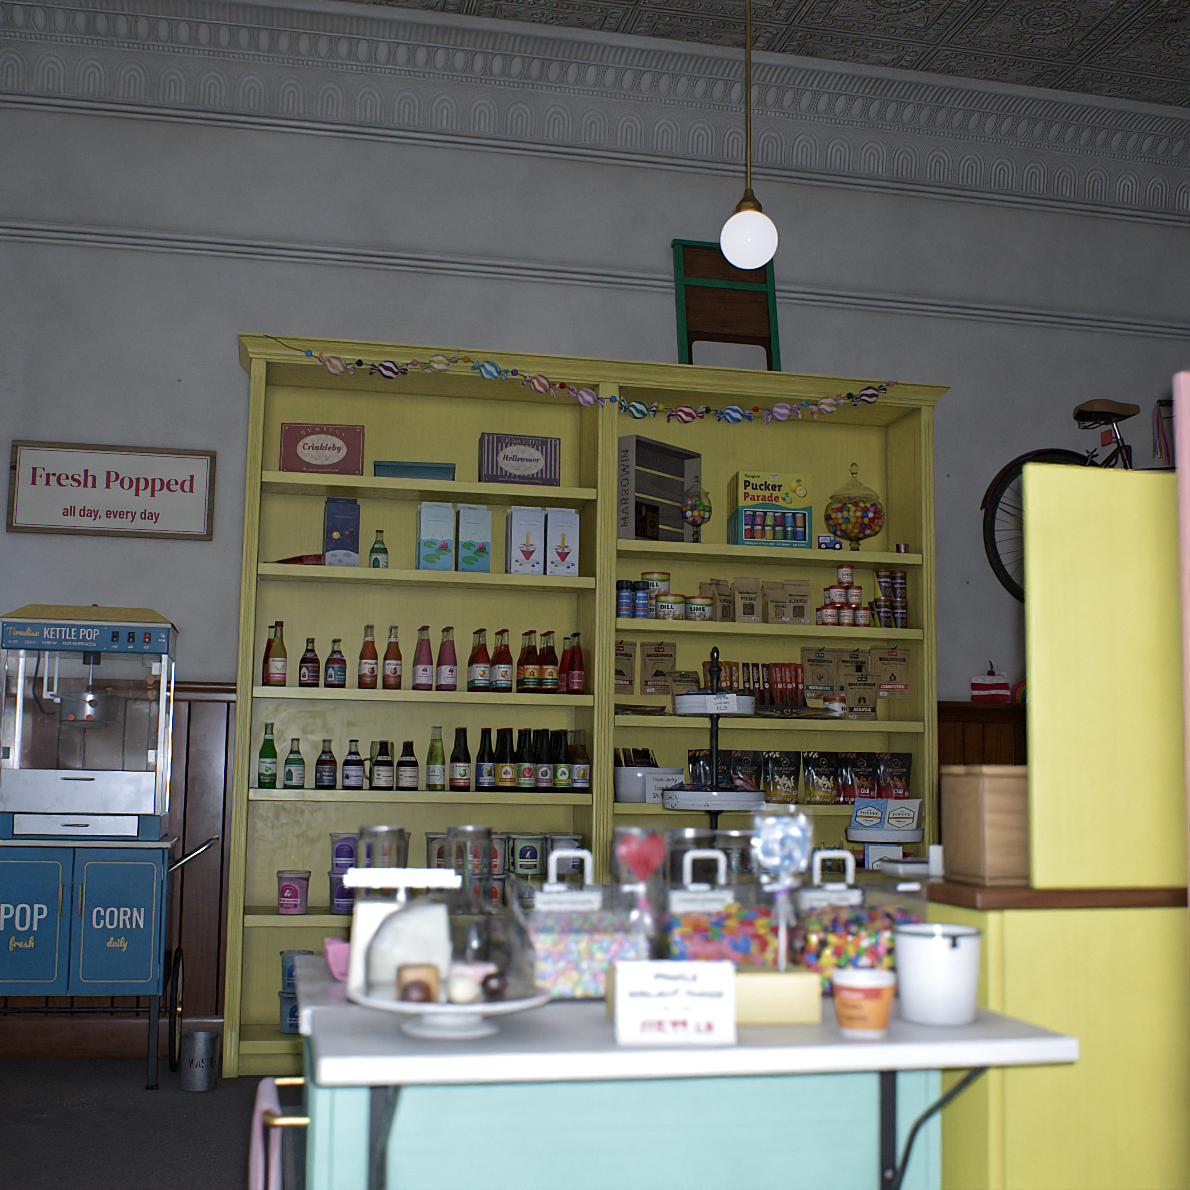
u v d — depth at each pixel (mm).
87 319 5572
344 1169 1559
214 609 5551
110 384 5563
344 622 5606
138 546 5518
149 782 4897
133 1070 5064
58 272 5569
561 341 5955
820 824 5909
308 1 5498
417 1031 1404
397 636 5642
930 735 5672
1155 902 1796
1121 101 6193
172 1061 4934
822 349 6189
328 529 5316
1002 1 5427
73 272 5581
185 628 5520
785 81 6033
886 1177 1677
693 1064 1352
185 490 5570
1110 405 6028
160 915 4839
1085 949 1771
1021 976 1750
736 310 6012
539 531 5455
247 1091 4784
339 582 5589
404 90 5867
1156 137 6430
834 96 6121
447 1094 1590
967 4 5457
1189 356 6563
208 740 5469
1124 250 6555
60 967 4752
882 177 6308
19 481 5446
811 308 6200
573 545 5475
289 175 5799
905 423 5965
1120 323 6482
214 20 5577
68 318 5558
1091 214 6525
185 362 5632
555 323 5958
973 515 6248
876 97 6139
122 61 5641
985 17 5548
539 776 5362
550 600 5782
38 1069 5029
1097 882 1789
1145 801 1815
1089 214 6524
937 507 6217
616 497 5515
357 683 5590
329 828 5508
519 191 5990
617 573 5851
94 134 5656
